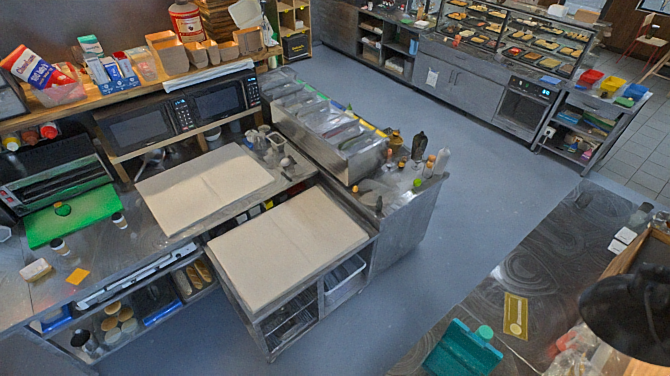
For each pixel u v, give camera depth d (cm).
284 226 222.5
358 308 266.5
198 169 245.8
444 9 750.1
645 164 405.5
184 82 229.6
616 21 633.9
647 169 398.7
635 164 405.1
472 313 171.7
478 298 177.8
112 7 226.2
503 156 411.6
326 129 244.8
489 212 343.9
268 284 191.5
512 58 413.2
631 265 156.5
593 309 83.6
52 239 199.0
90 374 220.5
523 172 390.5
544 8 384.3
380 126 454.1
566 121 377.7
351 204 240.7
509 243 315.8
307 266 200.6
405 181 242.6
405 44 530.6
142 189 229.8
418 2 728.8
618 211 225.5
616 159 411.5
